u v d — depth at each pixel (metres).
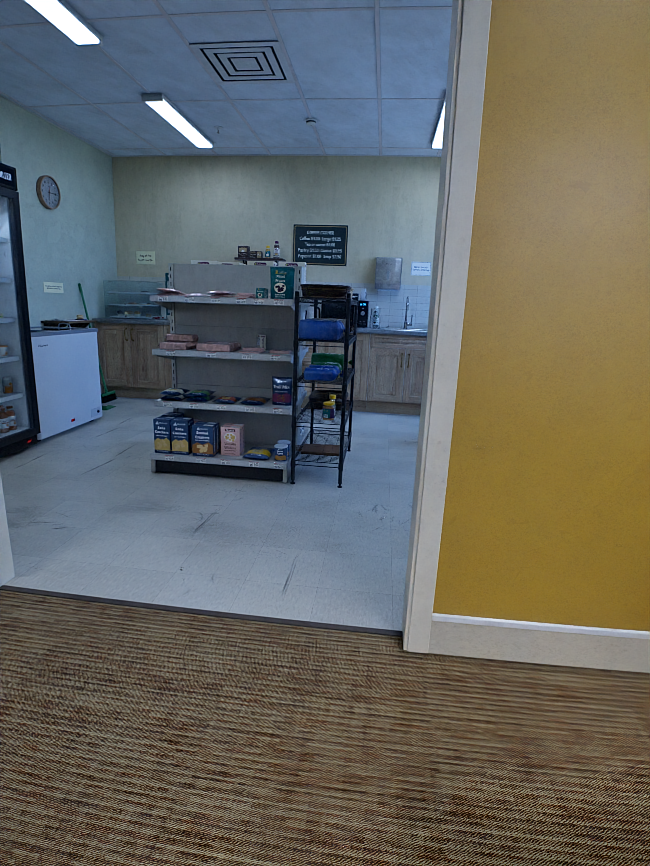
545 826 1.059
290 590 1.959
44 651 1.547
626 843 1.021
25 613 1.731
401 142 4.758
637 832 1.044
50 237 4.615
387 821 1.066
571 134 1.229
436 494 1.485
